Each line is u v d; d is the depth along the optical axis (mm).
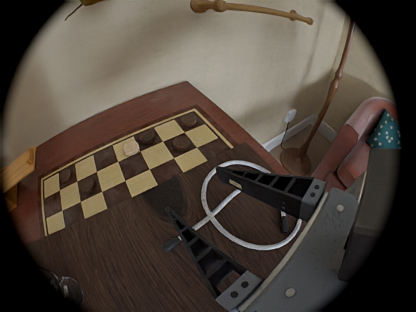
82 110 410
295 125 1339
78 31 265
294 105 1092
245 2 418
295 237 235
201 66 534
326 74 1088
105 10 267
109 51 350
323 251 72
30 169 244
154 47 410
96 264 202
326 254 69
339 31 784
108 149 355
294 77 863
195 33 438
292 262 76
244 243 230
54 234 220
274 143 1278
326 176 877
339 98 1145
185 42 445
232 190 296
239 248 232
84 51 310
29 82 255
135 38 364
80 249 214
